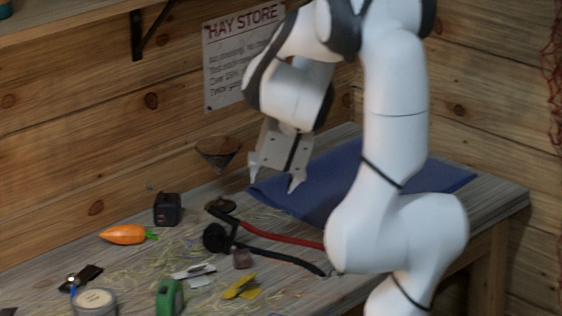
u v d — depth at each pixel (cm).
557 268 314.4
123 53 288.9
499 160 320.2
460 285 340.8
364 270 202.9
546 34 300.2
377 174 199.6
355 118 356.3
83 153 286.8
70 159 284.4
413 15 202.3
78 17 247.1
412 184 311.6
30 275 273.0
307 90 236.5
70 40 276.9
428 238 202.7
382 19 199.5
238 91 319.1
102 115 288.4
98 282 269.7
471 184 312.4
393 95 195.6
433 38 327.7
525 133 311.9
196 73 307.4
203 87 310.2
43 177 279.9
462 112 325.7
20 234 275.9
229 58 314.0
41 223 279.5
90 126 286.5
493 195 306.5
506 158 318.3
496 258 313.2
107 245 285.3
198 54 306.4
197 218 297.2
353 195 202.7
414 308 206.1
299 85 236.6
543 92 304.8
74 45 278.1
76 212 286.2
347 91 348.3
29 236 277.8
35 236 279.1
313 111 236.5
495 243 311.2
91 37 281.0
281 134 252.7
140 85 294.9
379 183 199.5
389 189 199.0
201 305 260.1
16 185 275.0
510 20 307.2
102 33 283.1
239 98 320.0
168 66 300.0
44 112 276.1
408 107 196.1
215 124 316.2
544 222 314.0
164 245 284.8
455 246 205.0
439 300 348.2
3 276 272.8
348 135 342.5
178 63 302.2
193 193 309.9
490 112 318.7
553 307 318.3
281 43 225.0
